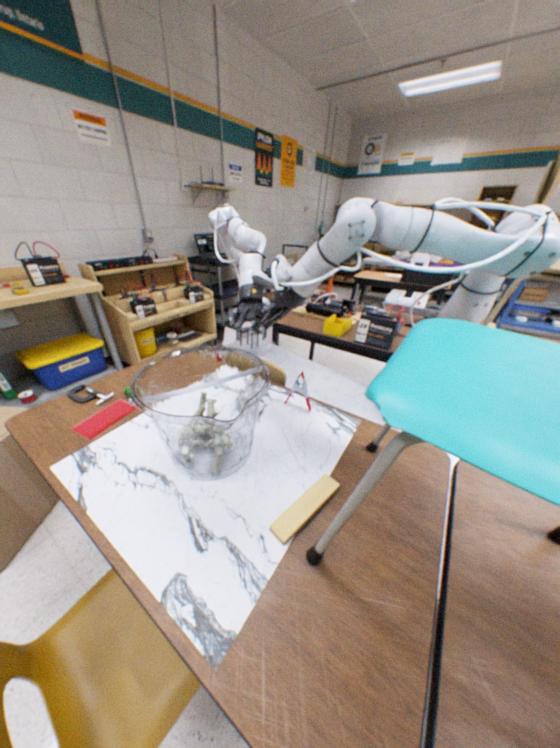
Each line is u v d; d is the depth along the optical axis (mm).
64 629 649
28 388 1891
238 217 903
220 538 529
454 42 2673
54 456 702
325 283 6003
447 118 4090
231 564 489
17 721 769
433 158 4377
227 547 514
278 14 2344
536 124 3637
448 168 4328
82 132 1842
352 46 2762
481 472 678
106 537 528
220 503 593
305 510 562
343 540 529
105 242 2197
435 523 562
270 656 388
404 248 487
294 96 3391
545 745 326
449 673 376
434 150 4330
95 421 820
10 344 1921
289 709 346
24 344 1988
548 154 3691
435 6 2226
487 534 544
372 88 3641
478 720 341
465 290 589
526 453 210
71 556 1142
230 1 2211
